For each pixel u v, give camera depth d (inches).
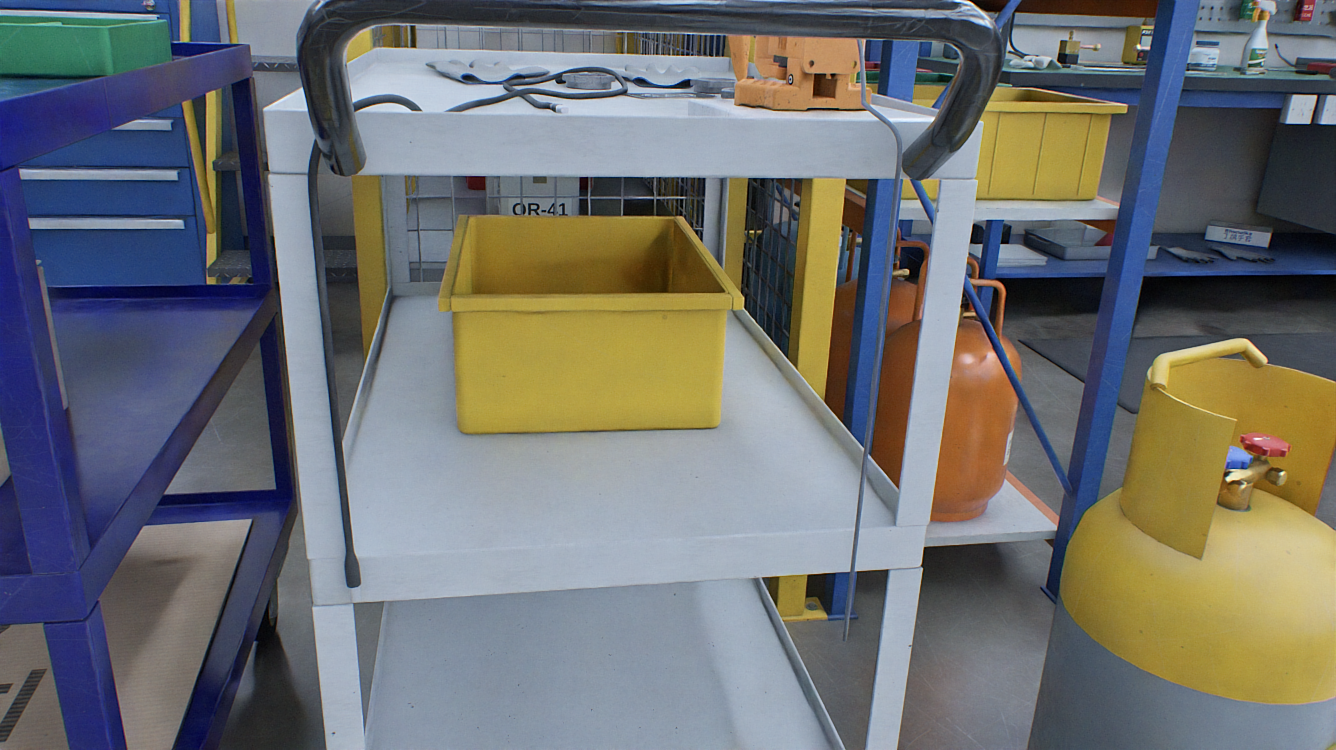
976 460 67.52
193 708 44.45
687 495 36.73
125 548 33.02
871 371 60.75
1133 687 41.53
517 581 31.69
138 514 34.33
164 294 57.10
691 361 41.12
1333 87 122.19
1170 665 40.20
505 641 49.86
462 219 51.70
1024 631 66.12
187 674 46.15
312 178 26.08
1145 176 59.34
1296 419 44.11
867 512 35.99
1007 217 60.50
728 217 63.35
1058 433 97.60
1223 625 38.95
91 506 34.39
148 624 49.65
